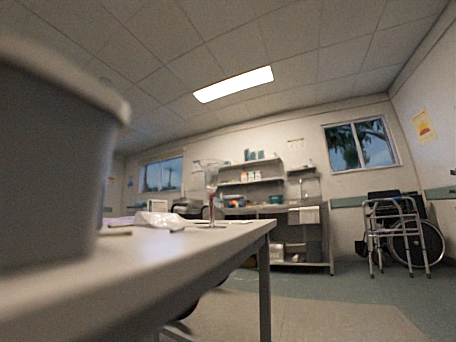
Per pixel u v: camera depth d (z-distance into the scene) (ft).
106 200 13.561
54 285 0.198
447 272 3.913
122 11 3.789
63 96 0.305
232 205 7.804
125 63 5.565
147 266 0.338
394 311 2.829
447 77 3.762
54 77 0.273
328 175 7.583
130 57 5.336
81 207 0.333
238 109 9.206
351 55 5.219
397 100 6.235
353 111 7.511
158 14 3.998
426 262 3.915
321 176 7.737
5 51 0.208
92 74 5.831
